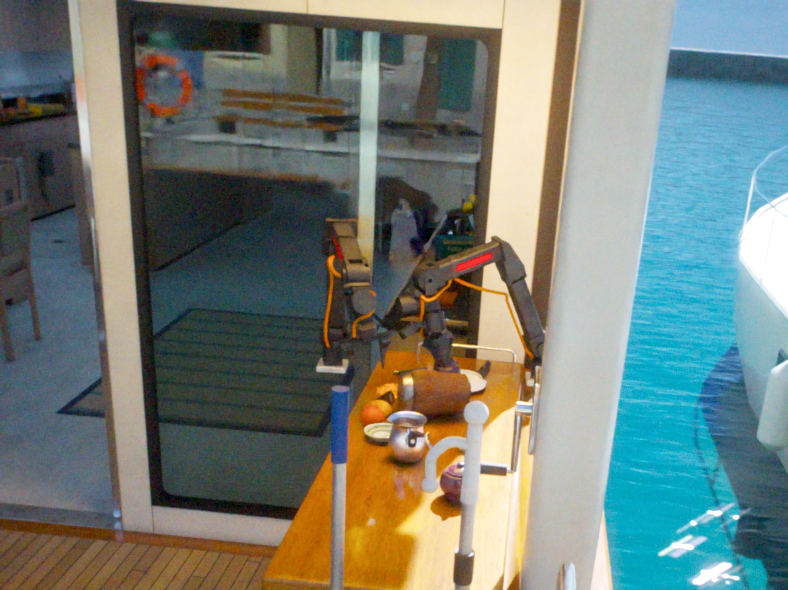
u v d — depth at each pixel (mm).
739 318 8456
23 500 3740
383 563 1837
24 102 8655
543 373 1667
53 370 5088
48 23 9005
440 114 10742
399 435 2232
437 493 2133
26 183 8233
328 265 2587
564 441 1688
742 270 8509
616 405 1668
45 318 5916
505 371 2947
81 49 2903
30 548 3415
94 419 4523
